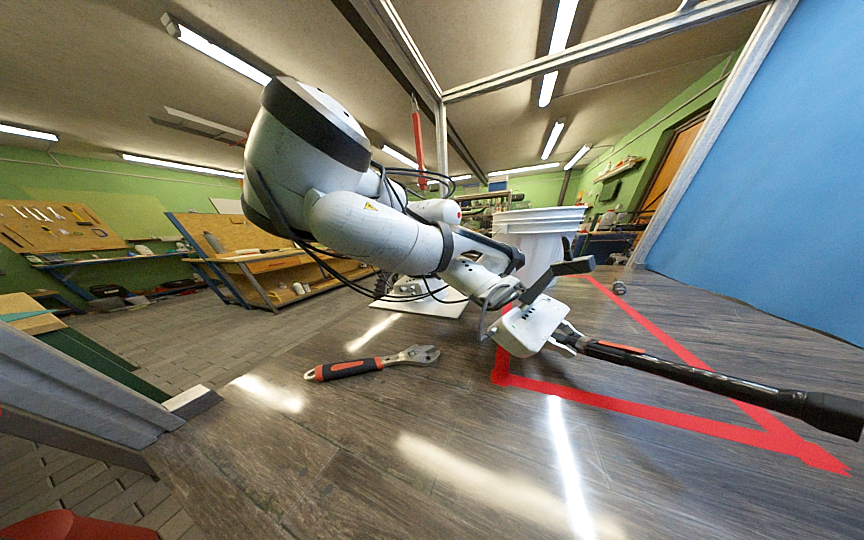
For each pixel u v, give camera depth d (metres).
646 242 0.827
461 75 1.462
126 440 0.212
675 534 0.144
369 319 0.518
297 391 0.294
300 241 0.238
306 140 0.168
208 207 3.531
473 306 0.564
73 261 2.262
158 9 0.942
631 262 0.891
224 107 1.676
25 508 0.648
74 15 0.948
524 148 2.991
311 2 0.948
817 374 0.274
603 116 2.170
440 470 0.190
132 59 1.192
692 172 0.675
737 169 0.560
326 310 2.161
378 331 0.454
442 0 0.969
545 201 5.005
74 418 0.184
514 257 0.371
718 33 1.232
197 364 1.346
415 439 0.218
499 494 0.171
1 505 0.659
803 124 0.435
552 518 0.155
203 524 0.162
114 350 1.589
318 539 0.151
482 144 2.754
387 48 1.140
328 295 2.665
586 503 0.162
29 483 0.717
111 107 1.600
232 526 0.160
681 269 0.682
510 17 1.067
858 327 0.332
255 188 0.199
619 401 0.250
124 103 1.563
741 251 0.514
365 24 0.947
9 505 0.658
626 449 0.198
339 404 0.268
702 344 0.349
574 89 1.690
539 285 0.273
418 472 0.189
